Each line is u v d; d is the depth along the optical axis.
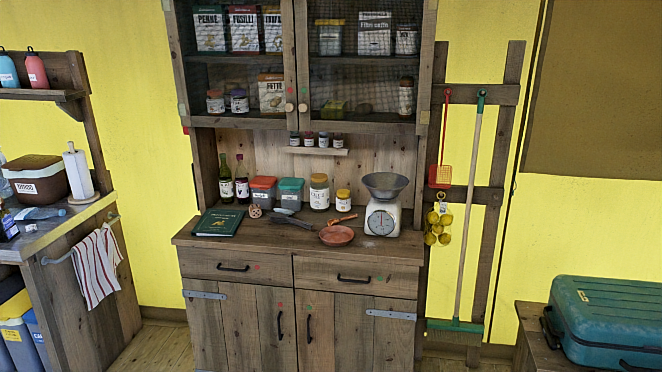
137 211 2.450
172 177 2.327
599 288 1.852
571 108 1.843
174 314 2.687
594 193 1.977
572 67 1.774
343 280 1.740
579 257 2.105
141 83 2.158
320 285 1.817
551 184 1.997
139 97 2.187
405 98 1.759
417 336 2.339
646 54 1.712
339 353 1.937
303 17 1.606
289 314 1.903
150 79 2.141
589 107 1.831
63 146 2.371
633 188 1.940
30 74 2.004
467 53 1.845
